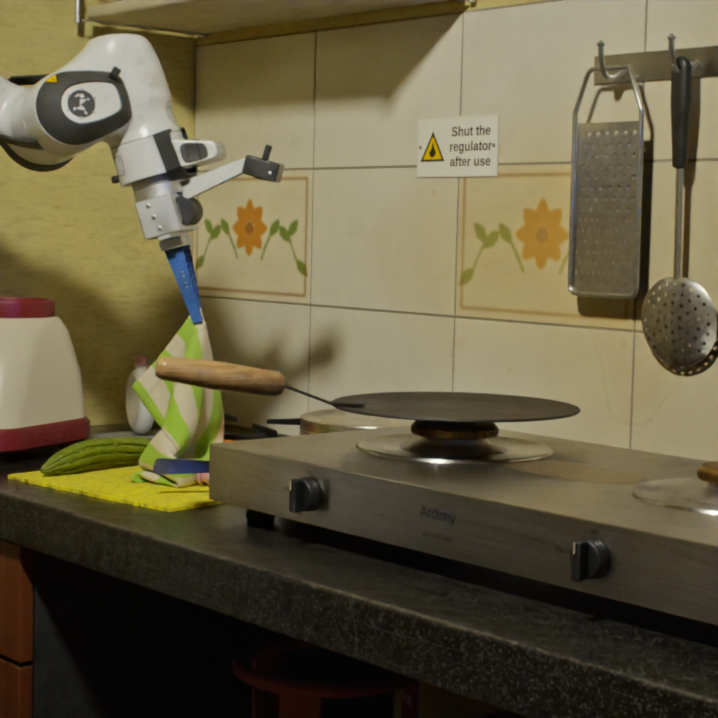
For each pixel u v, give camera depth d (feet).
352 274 7.195
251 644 6.098
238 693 6.494
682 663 3.706
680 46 5.754
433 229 6.778
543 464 5.059
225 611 4.734
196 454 6.252
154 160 5.991
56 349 6.809
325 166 7.315
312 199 7.401
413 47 6.835
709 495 4.429
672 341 5.727
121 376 7.932
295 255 7.507
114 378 7.905
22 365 6.607
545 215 6.285
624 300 5.993
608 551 4.045
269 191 7.643
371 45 7.042
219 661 6.416
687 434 5.790
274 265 7.633
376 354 7.088
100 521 5.268
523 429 6.416
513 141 6.403
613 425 6.055
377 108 7.026
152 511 5.517
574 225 6.033
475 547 4.412
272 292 7.652
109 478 6.128
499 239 6.482
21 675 5.826
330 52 7.260
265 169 6.022
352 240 7.187
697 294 5.634
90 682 6.011
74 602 5.937
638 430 5.963
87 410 7.815
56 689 5.913
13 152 6.152
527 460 5.129
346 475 4.828
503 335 6.483
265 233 7.679
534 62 6.302
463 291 6.652
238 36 7.804
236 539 5.056
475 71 6.554
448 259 6.714
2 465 6.480
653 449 5.912
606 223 5.914
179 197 6.046
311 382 7.447
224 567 4.731
